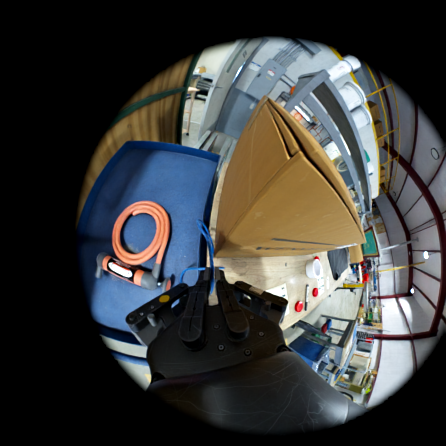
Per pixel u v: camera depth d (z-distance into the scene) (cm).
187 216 23.3
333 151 308.0
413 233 322.3
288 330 122.0
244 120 127.5
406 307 237.2
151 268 14.2
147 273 11.8
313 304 45.5
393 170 319.4
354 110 16.2
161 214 17.5
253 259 32.4
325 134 155.6
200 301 5.1
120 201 8.8
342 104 12.7
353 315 381.0
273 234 7.9
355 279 502.5
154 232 16.4
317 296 49.3
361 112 14.8
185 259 20.7
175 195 21.6
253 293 8.2
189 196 24.5
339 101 12.0
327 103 18.4
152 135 16.8
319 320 174.5
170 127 26.4
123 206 9.7
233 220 6.7
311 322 157.3
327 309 204.6
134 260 10.4
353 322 116.5
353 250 105.9
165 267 16.8
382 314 344.0
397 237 530.6
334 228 7.6
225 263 26.5
